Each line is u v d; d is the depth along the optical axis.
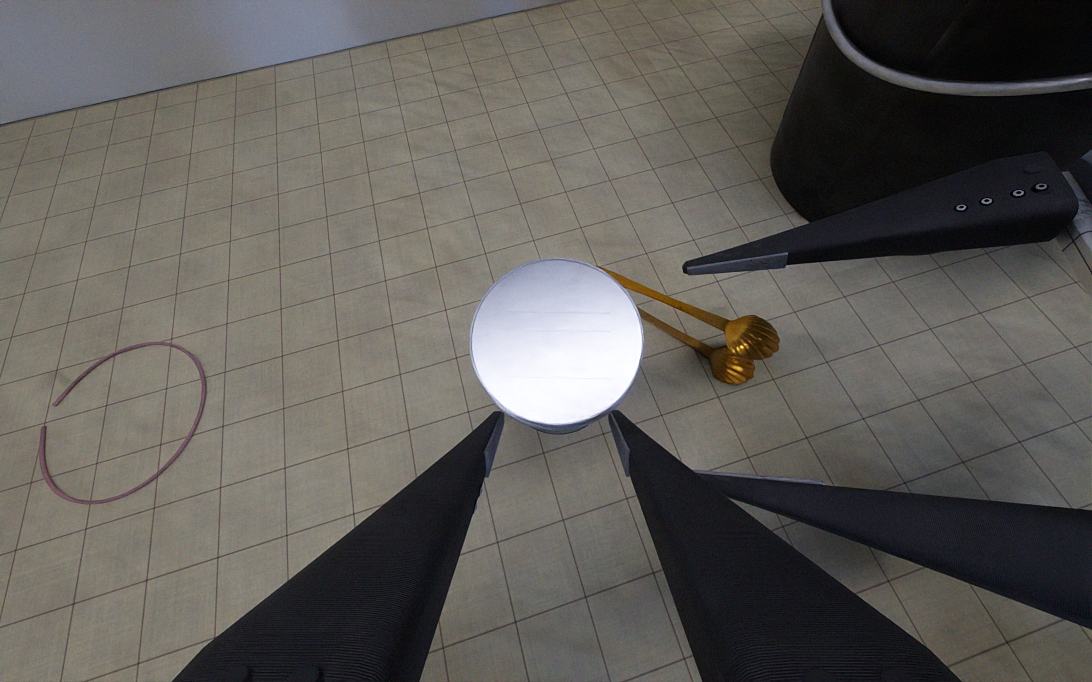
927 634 0.240
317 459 0.296
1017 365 0.305
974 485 0.272
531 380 0.137
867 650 0.052
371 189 0.405
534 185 0.399
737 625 0.057
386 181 0.409
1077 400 0.293
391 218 0.388
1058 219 0.125
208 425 0.310
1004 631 0.239
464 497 0.097
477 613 0.253
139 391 0.324
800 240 0.156
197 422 0.309
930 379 0.303
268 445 0.302
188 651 0.250
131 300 0.360
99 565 0.272
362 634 0.056
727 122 0.425
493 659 0.243
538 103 0.449
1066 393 0.295
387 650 0.055
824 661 0.051
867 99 0.264
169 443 0.305
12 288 0.371
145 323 0.350
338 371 0.324
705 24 0.498
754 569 0.068
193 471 0.296
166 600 0.262
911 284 0.337
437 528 0.082
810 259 0.158
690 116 0.431
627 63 0.472
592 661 0.240
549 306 0.144
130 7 0.414
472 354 0.139
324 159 0.425
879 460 0.281
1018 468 0.275
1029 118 0.215
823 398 0.300
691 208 0.379
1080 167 0.127
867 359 0.312
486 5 0.507
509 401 0.135
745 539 0.076
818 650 0.052
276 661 0.052
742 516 0.084
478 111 0.447
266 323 0.345
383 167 0.417
